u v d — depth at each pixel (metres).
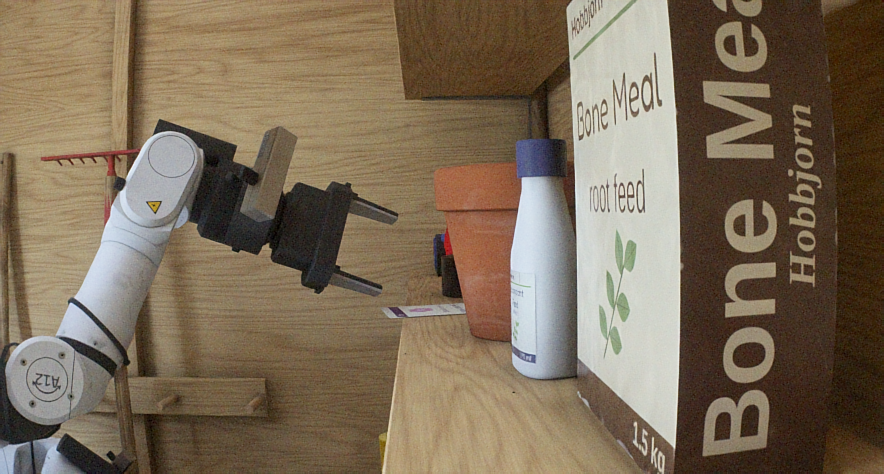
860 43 0.319
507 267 0.558
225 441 1.318
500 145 1.304
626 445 0.300
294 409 1.318
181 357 1.307
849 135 0.341
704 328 0.235
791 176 0.233
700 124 0.232
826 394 0.239
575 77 0.382
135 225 0.645
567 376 0.442
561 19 0.711
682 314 0.235
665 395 0.250
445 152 1.302
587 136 0.361
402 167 1.302
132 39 1.258
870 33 0.308
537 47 0.846
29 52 1.268
